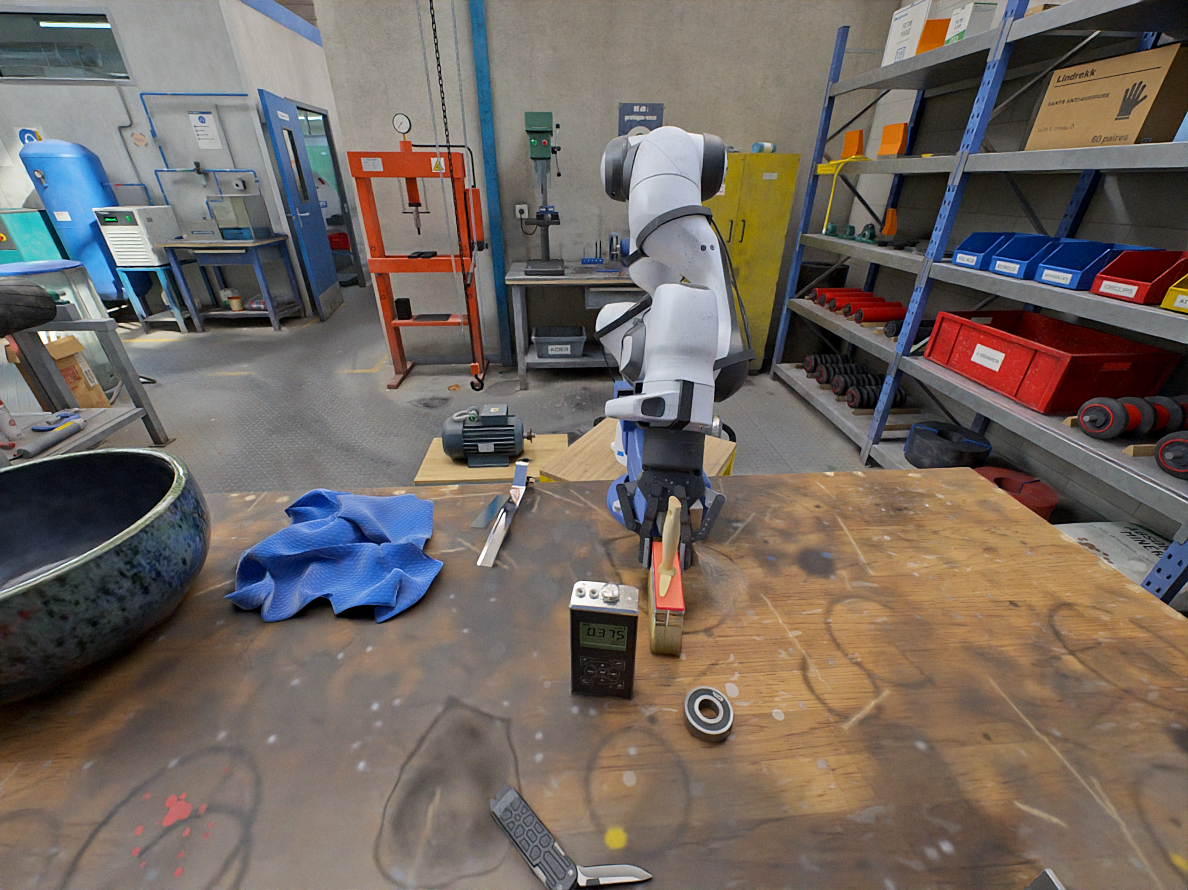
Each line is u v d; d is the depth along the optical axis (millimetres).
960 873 355
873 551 664
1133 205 1775
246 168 4486
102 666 504
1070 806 393
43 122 4221
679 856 364
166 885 348
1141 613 569
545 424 2897
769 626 552
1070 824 382
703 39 2942
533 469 2305
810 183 2921
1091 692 481
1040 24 1521
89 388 2914
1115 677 496
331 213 7590
